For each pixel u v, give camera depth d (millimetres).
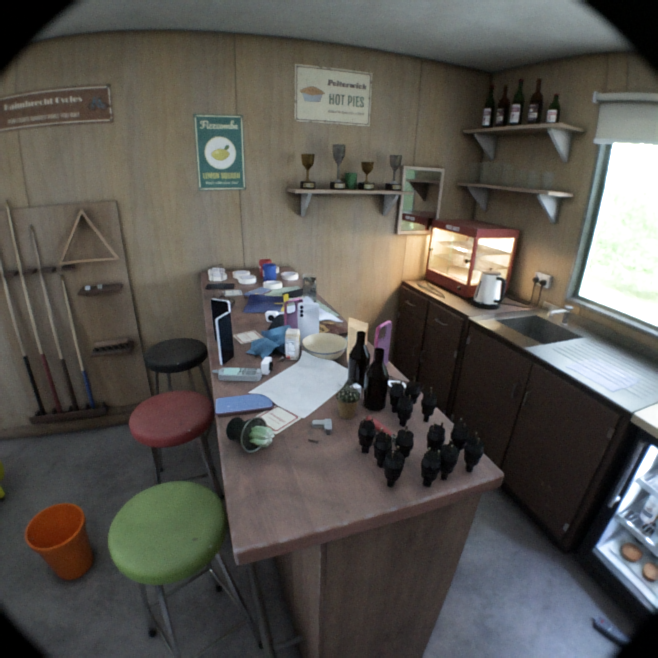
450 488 761
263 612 1257
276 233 2387
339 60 2078
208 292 1938
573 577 1566
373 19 1651
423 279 2873
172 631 996
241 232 2311
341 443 884
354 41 1983
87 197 1941
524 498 1840
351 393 949
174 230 2175
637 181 4955
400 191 2339
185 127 1970
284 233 2404
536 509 1764
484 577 1599
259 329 1504
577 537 1615
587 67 1738
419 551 868
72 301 2113
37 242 1921
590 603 1436
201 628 1368
